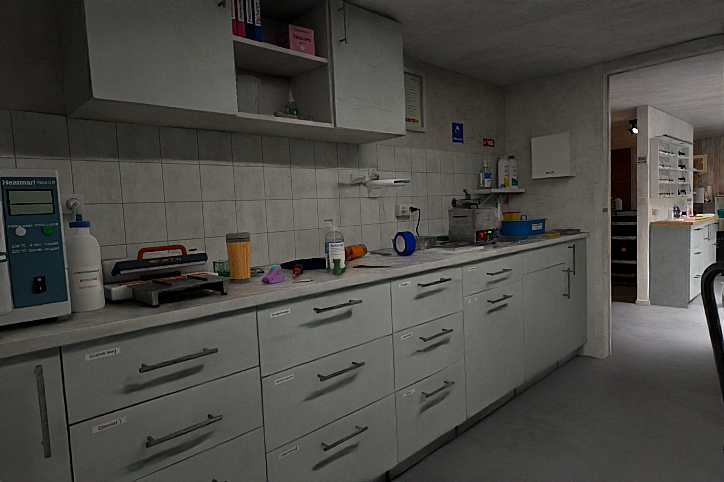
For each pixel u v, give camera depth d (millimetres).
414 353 1883
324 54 1917
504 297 2322
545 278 2748
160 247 1411
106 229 1602
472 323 2188
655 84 3704
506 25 2317
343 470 1617
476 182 3278
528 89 3414
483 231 2511
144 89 1377
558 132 3282
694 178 7397
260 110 2002
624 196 8500
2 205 1014
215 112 1540
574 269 2956
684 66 3217
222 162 1902
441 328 2012
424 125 2791
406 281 1837
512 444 2121
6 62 1404
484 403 2283
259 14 1734
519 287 2517
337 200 2353
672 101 4417
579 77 3147
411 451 1883
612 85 3671
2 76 1398
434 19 2200
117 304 1287
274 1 1864
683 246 4441
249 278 1599
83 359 1040
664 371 2910
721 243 6101
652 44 2714
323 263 1894
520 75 3253
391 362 1784
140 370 1087
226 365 1290
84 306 1207
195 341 1225
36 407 980
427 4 2032
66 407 1022
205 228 1857
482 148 3340
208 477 1260
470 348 2181
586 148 3154
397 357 1808
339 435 1599
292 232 2159
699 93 4116
